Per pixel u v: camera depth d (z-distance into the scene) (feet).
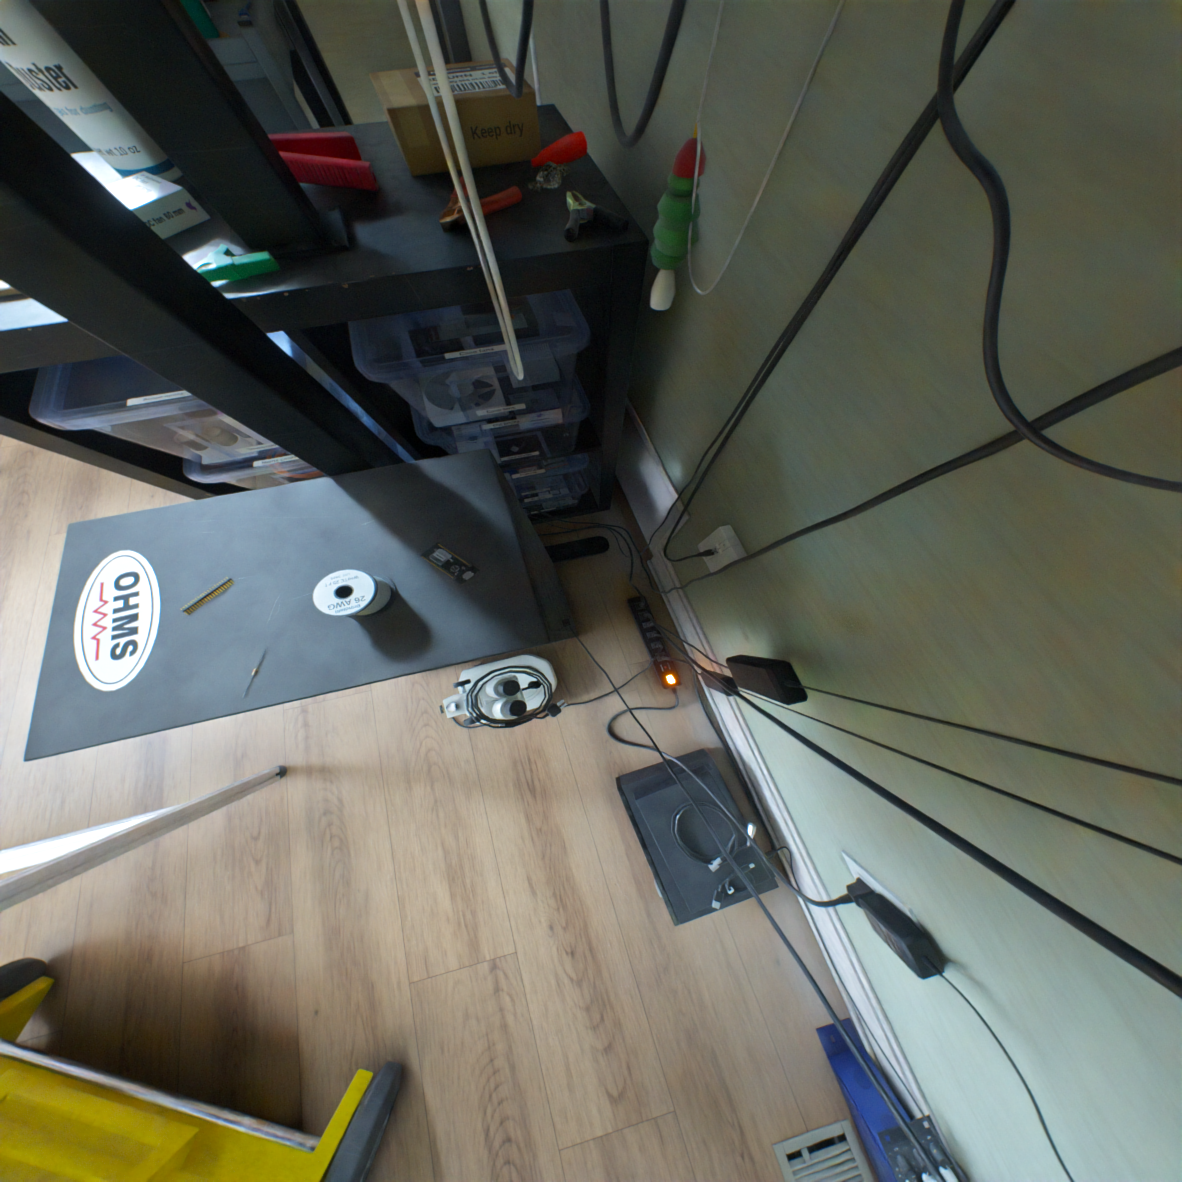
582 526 3.454
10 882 1.427
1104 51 0.409
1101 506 0.533
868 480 0.892
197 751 2.752
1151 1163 0.805
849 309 0.790
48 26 0.933
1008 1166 1.324
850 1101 1.971
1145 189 0.414
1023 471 0.604
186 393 1.226
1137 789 0.605
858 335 0.790
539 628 0.984
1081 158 0.447
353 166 1.132
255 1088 2.107
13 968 2.124
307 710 2.857
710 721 2.804
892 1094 1.936
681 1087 2.107
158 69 0.734
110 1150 1.549
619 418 2.014
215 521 1.106
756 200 0.667
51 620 0.994
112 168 1.260
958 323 0.618
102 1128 1.598
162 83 0.751
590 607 3.163
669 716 2.839
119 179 1.233
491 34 0.855
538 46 1.863
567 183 1.222
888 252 0.681
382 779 2.683
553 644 3.045
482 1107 2.079
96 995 2.253
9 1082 1.667
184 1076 2.125
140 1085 1.898
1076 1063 0.900
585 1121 2.059
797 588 1.335
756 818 2.591
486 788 2.661
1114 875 0.680
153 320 0.616
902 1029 1.772
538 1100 2.089
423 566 1.051
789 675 1.244
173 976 2.285
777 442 1.162
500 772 2.699
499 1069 2.134
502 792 2.651
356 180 1.161
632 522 3.470
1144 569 0.514
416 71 1.164
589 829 2.568
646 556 3.340
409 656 0.957
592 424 2.337
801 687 1.151
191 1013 2.223
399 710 2.857
